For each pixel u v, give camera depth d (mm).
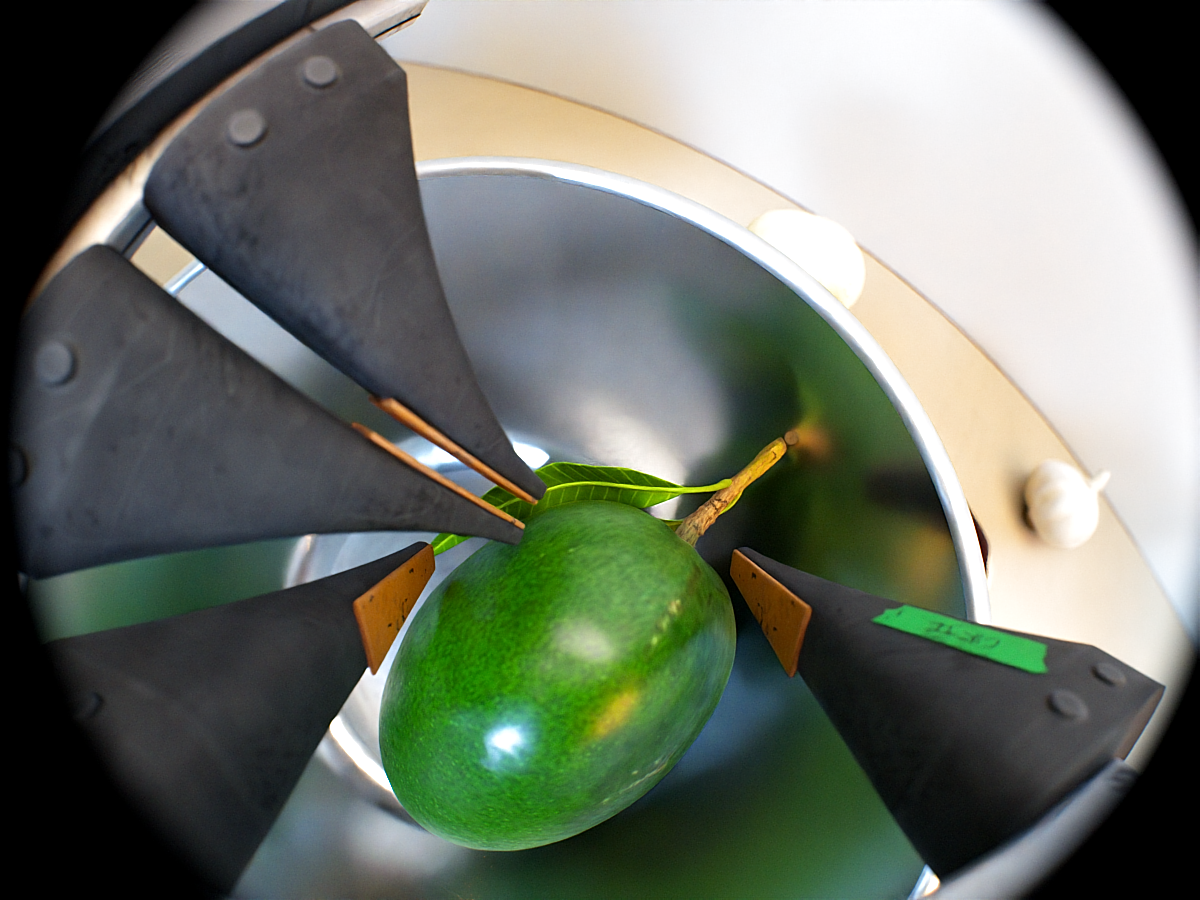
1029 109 106
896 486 86
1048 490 166
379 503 53
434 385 57
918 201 197
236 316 91
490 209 102
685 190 246
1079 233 130
